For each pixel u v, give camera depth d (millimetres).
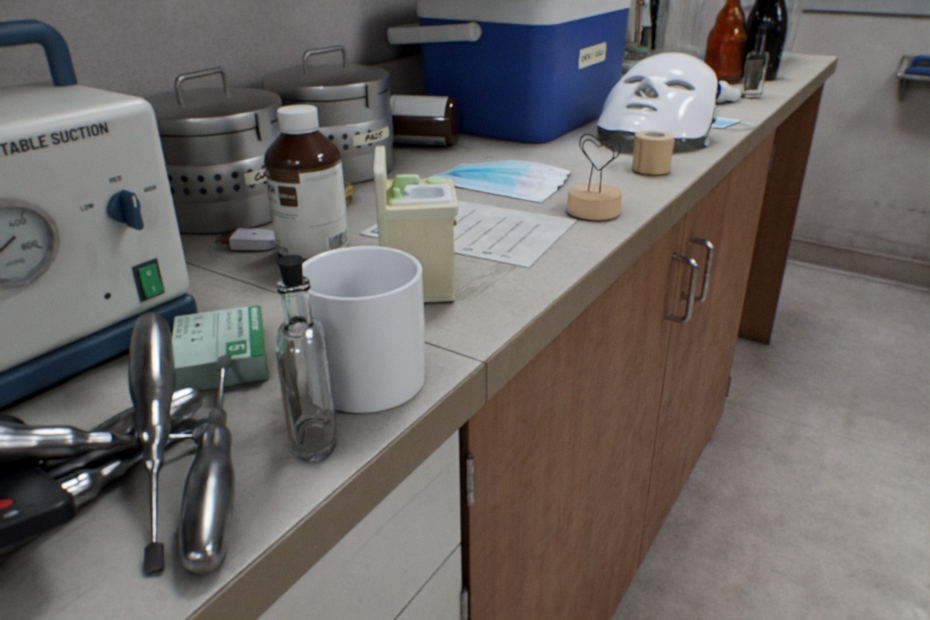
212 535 389
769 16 1563
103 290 556
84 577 392
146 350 481
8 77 787
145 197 565
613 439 1034
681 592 1472
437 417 536
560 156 1104
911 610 1430
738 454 1855
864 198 2681
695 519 1653
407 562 594
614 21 1267
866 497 1713
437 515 619
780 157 2091
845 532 1615
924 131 2495
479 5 1111
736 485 1752
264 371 557
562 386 803
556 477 861
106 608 374
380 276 565
